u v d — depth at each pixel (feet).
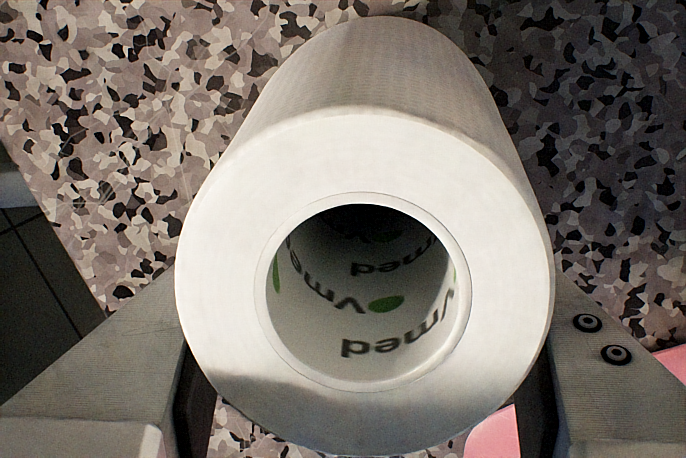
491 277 0.372
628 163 0.606
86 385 0.402
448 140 0.357
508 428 0.650
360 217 0.577
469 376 0.385
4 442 0.361
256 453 0.684
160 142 0.620
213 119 0.613
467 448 0.663
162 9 0.594
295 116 0.362
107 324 0.434
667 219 0.616
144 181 0.628
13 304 3.718
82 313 3.713
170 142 0.619
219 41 0.598
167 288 0.456
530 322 0.377
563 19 0.582
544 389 0.415
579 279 0.631
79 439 0.362
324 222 0.539
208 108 0.611
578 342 0.426
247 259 0.376
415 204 0.365
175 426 0.413
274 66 0.601
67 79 0.611
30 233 3.626
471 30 0.587
